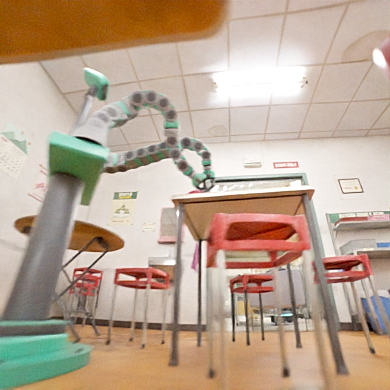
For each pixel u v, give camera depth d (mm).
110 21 427
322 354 504
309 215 1003
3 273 2080
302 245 629
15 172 2261
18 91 2321
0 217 2079
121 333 2001
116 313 2830
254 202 1156
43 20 427
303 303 2559
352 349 1204
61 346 781
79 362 725
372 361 938
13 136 2246
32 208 2474
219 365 490
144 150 1411
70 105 3200
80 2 401
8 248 2145
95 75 1390
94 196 3765
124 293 2944
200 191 1241
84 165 997
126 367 776
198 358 985
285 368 688
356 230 2914
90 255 3266
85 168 1018
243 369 785
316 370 766
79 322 2820
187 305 2777
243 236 801
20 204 2313
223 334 518
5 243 2117
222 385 469
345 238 2887
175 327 888
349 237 2884
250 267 853
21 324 695
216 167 3708
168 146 1243
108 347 1184
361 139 3606
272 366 826
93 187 1173
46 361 628
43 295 818
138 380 633
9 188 2188
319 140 3705
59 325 787
